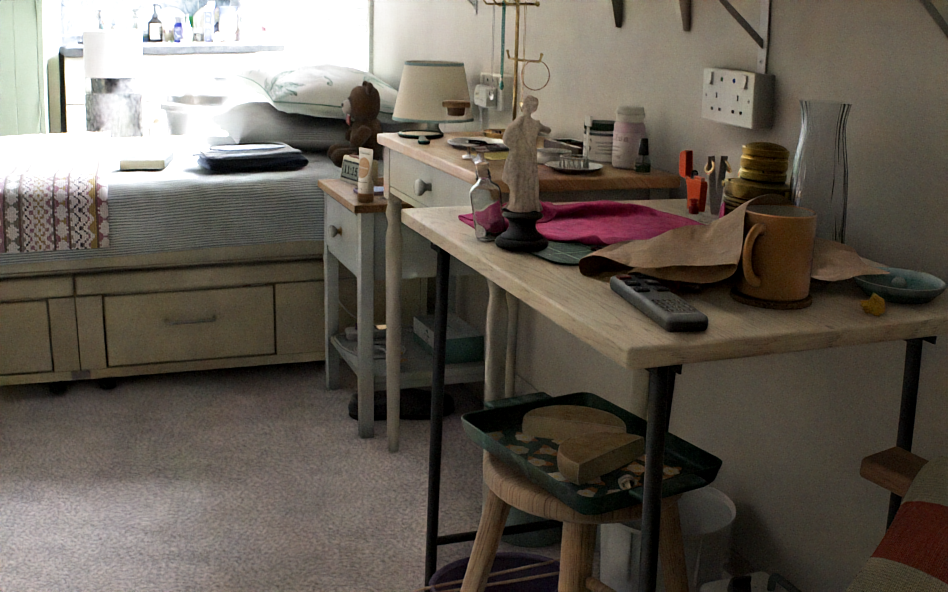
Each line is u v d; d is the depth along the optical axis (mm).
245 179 2769
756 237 1064
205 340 2852
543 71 2363
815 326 1031
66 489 2222
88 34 4050
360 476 2358
